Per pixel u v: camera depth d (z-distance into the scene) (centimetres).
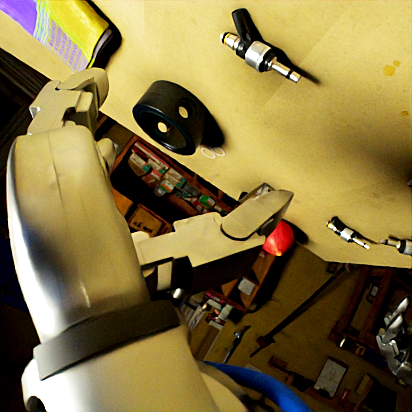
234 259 10.7
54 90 12.7
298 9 15.6
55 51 36.0
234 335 206.9
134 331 6.0
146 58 29.6
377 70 16.2
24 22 32.9
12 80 157.5
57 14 27.4
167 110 30.2
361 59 16.2
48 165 8.3
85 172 8.6
